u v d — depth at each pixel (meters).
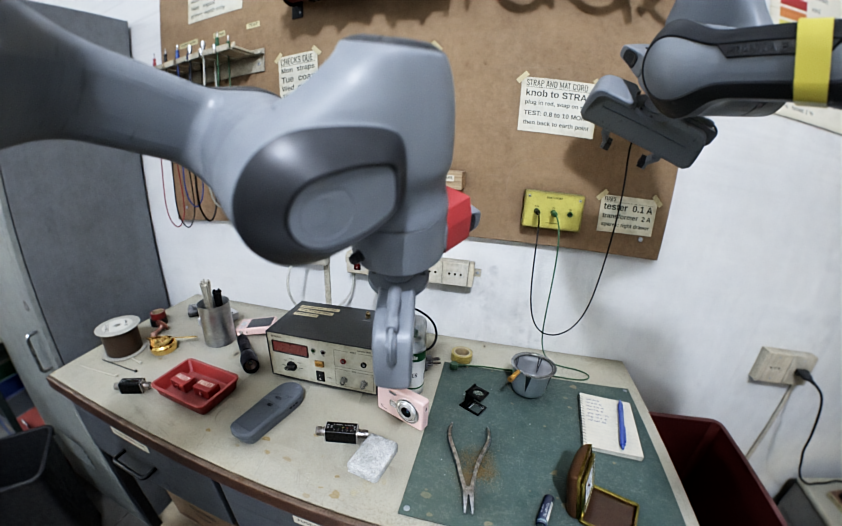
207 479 0.509
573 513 0.376
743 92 0.188
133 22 0.756
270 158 0.157
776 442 0.653
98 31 0.669
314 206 0.176
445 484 0.447
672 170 0.536
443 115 0.202
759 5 0.194
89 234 0.802
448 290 0.804
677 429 0.621
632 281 0.658
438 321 0.844
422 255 0.277
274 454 0.493
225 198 0.178
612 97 0.409
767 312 0.567
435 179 0.232
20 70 0.103
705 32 0.198
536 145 0.606
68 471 0.965
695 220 0.566
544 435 0.526
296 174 0.160
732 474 0.497
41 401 0.978
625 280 0.662
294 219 0.175
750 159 0.481
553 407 0.589
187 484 0.554
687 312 0.637
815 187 0.441
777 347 0.581
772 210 0.496
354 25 0.610
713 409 0.691
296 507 0.415
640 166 0.487
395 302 0.283
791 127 0.424
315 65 0.666
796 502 0.600
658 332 0.677
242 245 0.940
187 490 0.568
